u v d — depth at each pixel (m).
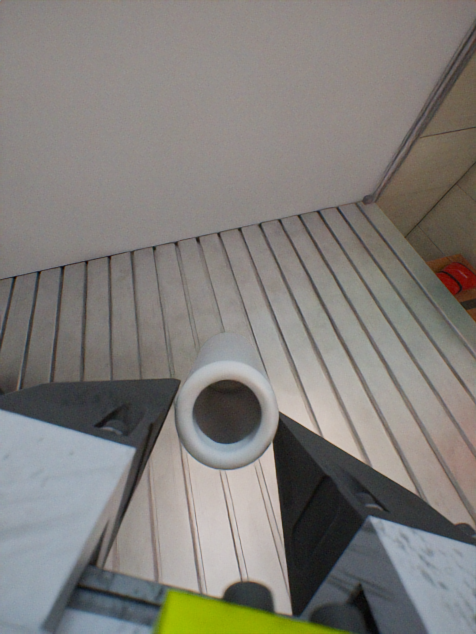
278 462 0.086
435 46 0.349
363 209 0.593
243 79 0.324
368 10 0.296
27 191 0.377
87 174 0.378
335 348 0.426
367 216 0.583
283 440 0.088
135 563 0.301
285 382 0.401
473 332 0.433
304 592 0.052
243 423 0.111
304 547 0.058
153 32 0.265
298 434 0.082
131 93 0.306
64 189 0.389
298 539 0.061
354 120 0.416
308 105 0.374
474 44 0.347
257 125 0.381
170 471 0.346
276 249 0.540
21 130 0.309
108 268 0.532
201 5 0.257
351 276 0.499
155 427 0.061
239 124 0.372
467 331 0.434
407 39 0.333
